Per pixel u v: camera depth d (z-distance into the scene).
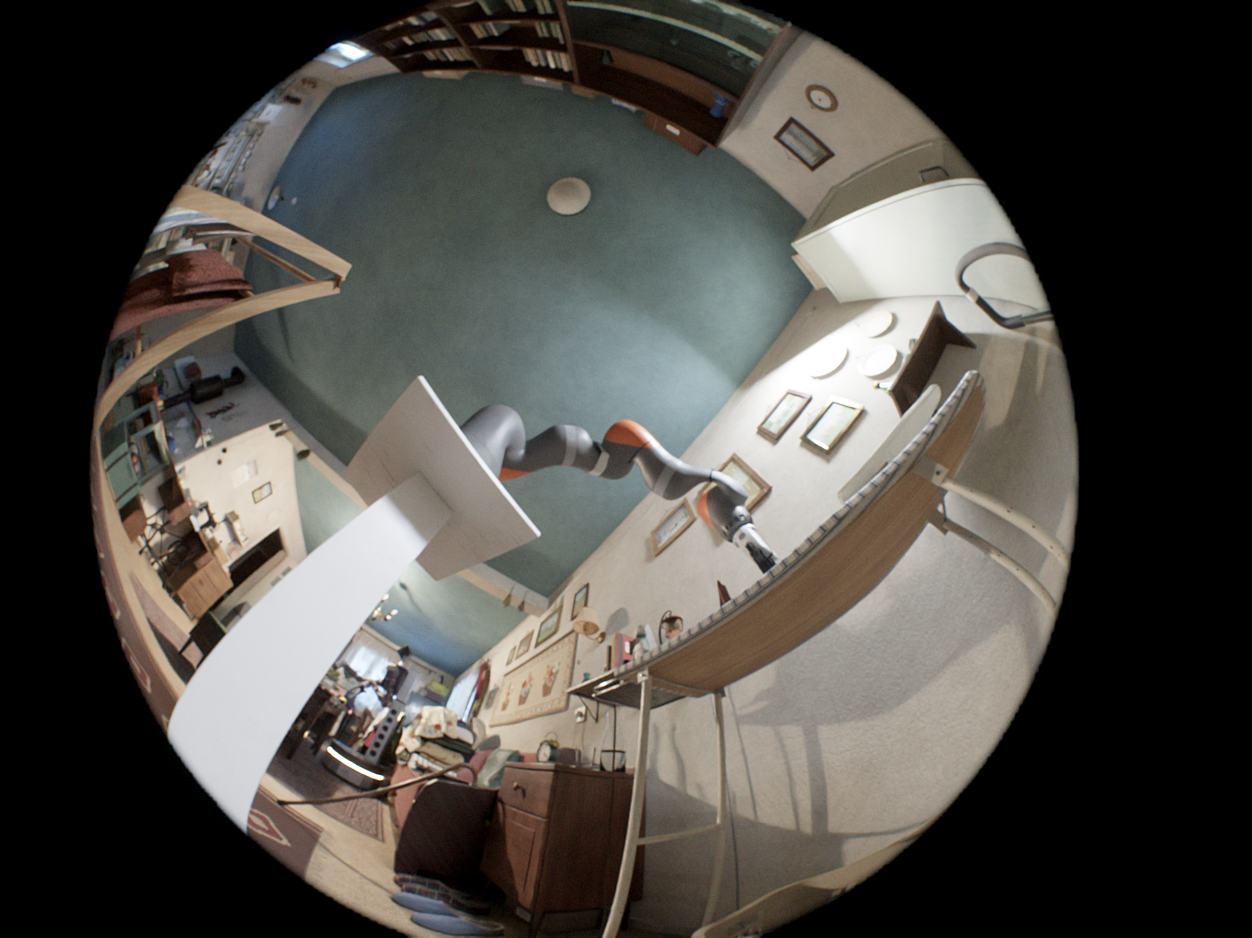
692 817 0.362
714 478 0.713
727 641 0.460
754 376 1.566
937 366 0.396
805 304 1.293
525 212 1.261
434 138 0.924
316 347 1.736
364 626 4.076
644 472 0.817
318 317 1.604
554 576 2.567
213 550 1.159
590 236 1.317
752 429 1.332
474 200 1.217
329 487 2.480
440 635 3.578
